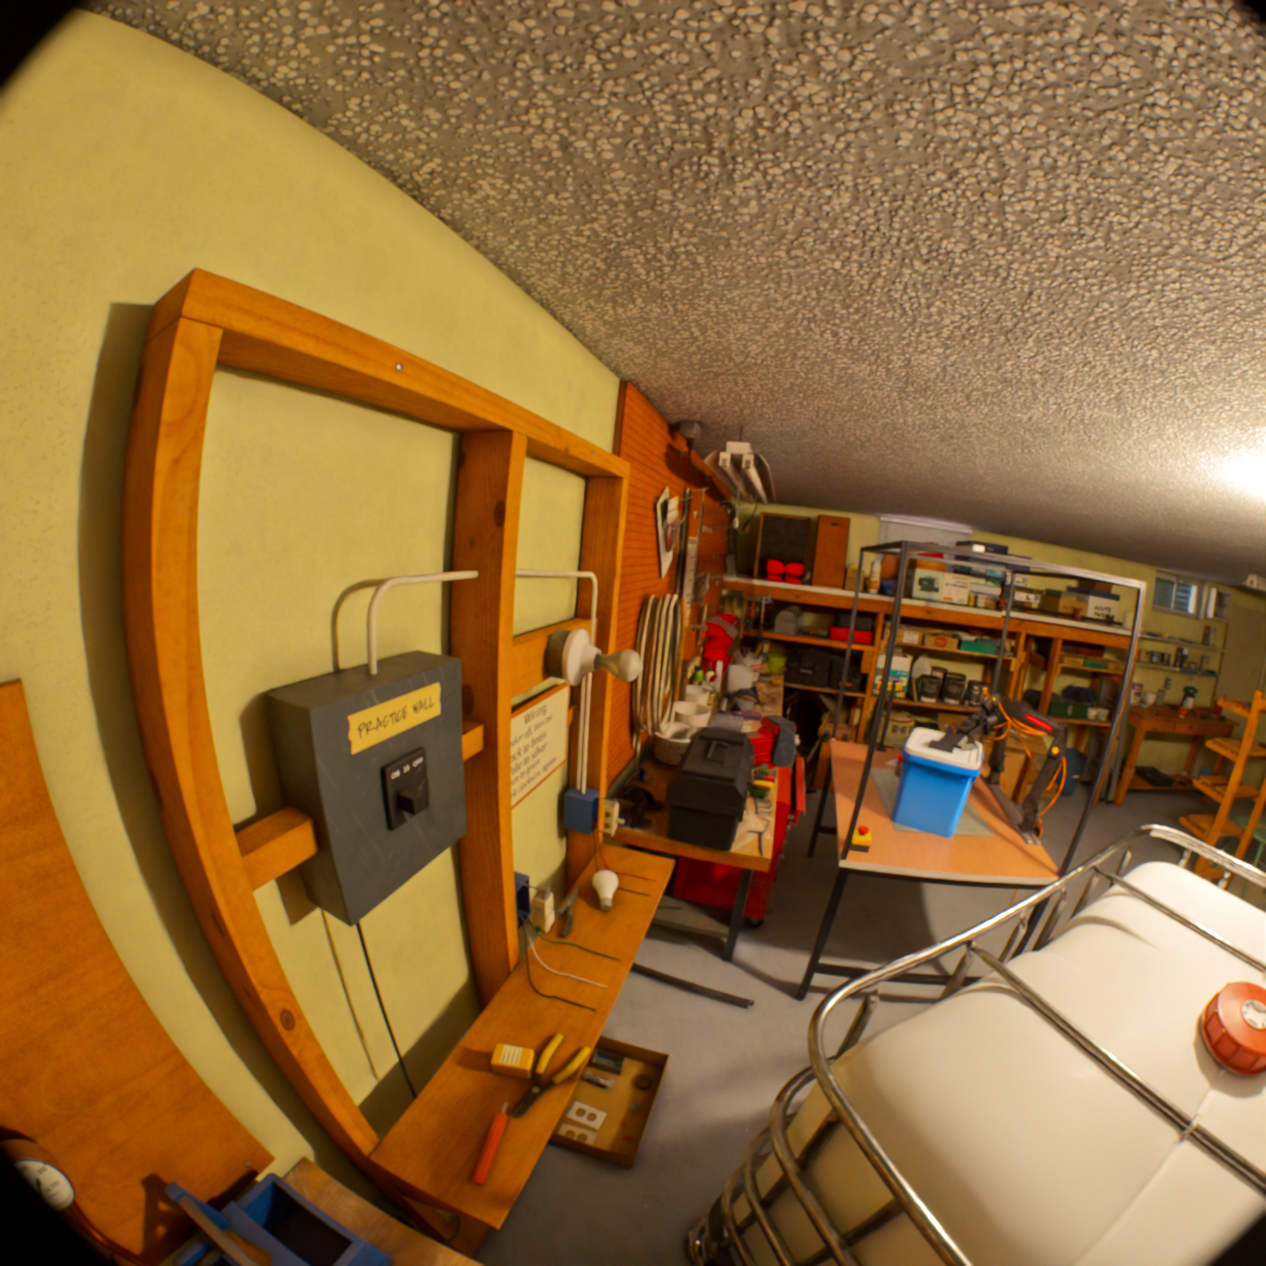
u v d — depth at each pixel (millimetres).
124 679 243
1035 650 3610
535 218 503
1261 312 226
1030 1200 164
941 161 304
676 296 721
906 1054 426
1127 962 467
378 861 456
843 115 282
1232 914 443
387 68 213
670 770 1894
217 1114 202
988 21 122
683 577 2088
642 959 1816
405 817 492
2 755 119
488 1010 667
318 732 377
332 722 394
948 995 601
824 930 1535
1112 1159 157
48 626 173
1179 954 423
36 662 162
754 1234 426
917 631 3329
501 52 224
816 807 3269
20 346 101
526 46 221
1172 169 155
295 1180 249
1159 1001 353
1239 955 335
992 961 545
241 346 259
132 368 206
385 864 467
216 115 158
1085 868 710
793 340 842
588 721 1175
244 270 273
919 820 1651
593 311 799
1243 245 166
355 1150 335
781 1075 1238
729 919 1867
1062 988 461
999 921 614
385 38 176
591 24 202
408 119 289
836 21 174
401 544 575
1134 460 954
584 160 390
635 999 1590
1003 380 788
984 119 228
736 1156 920
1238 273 206
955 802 1562
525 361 775
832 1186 331
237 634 359
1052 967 513
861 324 721
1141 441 814
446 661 574
